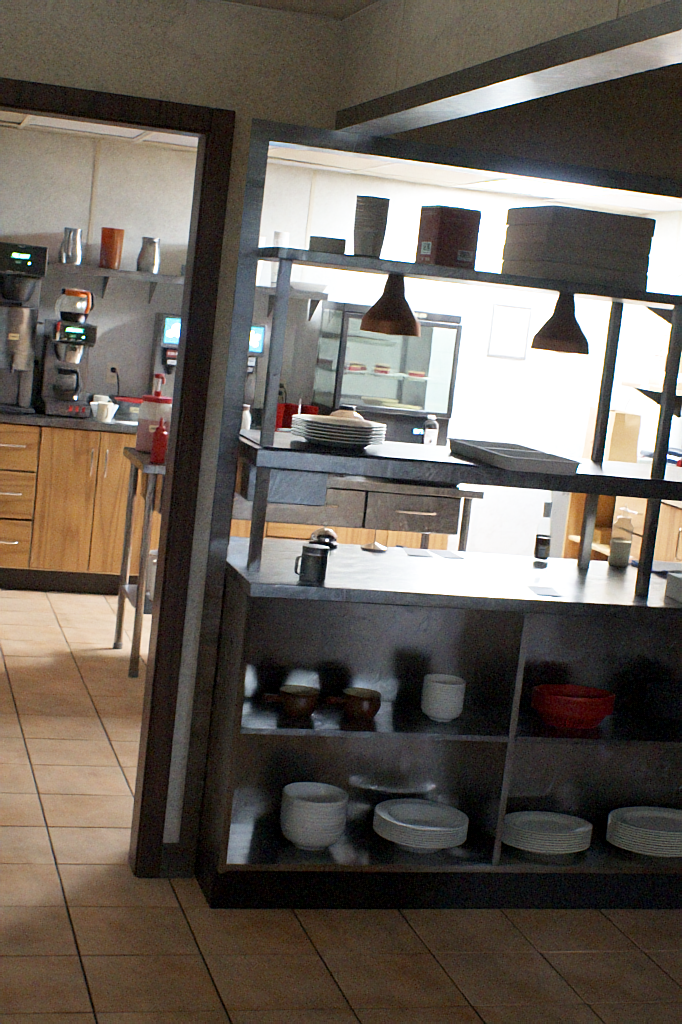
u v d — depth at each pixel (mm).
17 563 8082
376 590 4138
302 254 4068
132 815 4489
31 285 8056
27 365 8097
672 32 2368
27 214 8500
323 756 4544
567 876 4497
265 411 4143
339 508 6714
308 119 4201
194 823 4416
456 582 4395
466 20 3278
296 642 4469
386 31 3833
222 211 4161
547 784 4750
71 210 8558
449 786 4665
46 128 8172
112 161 8576
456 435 9344
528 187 8614
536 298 9345
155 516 8235
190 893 4320
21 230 8505
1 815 4767
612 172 4446
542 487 4346
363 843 4461
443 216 4318
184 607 4299
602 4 2629
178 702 4354
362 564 4525
